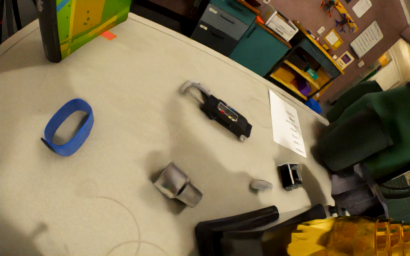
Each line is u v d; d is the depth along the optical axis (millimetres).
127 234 106
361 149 238
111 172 129
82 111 141
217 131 226
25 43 123
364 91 326
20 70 109
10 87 95
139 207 125
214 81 288
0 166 63
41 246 58
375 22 1523
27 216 63
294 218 107
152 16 1692
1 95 84
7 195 58
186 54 292
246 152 232
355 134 240
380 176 239
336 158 279
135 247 102
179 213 140
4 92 88
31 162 86
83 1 131
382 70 2520
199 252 122
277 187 224
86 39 180
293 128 346
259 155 243
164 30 303
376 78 2715
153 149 165
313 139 376
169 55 265
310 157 321
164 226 126
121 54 211
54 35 118
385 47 1770
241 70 367
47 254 58
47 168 94
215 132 223
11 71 100
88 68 169
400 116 211
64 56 151
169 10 1796
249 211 179
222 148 214
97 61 182
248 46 1688
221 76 309
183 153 181
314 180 284
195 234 135
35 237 59
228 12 1240
